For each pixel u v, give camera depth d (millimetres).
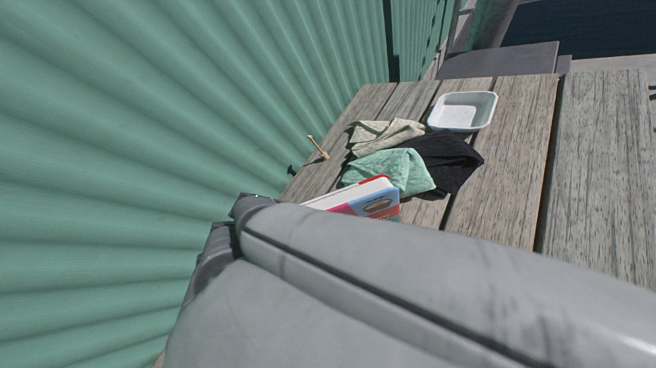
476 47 850
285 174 531
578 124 360
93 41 203
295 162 530
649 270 235
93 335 287
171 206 307
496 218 316
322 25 441
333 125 586
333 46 518
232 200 413
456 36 1945
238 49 322
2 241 196
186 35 259
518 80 463
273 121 425
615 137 329
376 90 619
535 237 301
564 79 426
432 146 363
